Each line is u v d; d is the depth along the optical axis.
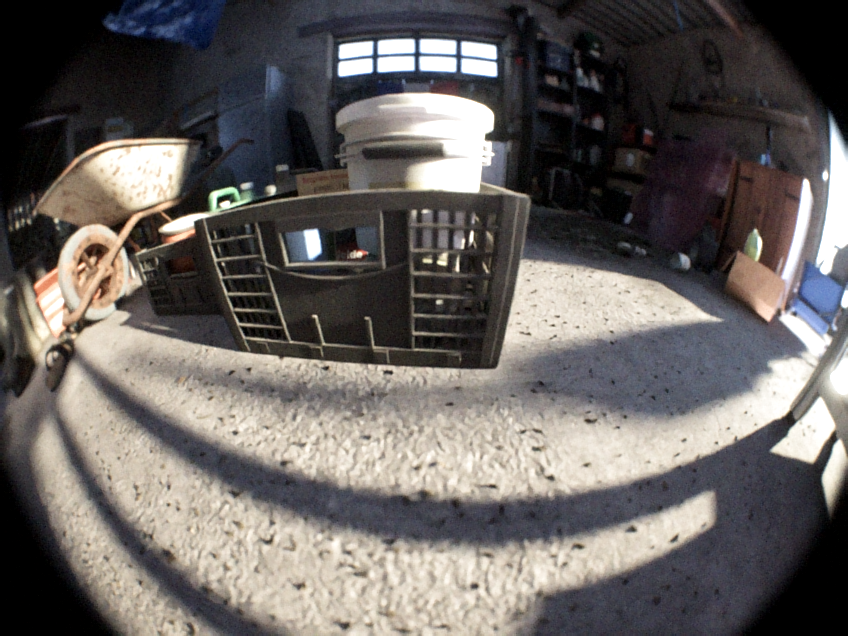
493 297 0.270
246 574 0.102
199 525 0.123
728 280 0.620
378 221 0.231
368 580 0.123
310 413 0.263
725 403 0.219
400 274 0.265
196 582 0.073
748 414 0.182
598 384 0.298
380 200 0.219
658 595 0.062
